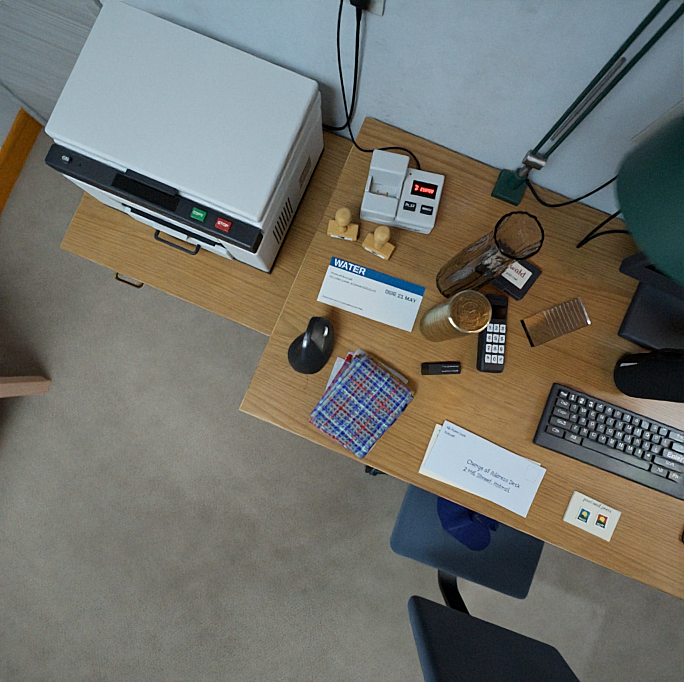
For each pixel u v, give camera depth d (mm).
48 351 1309
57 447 1293
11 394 1157
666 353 471
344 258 572
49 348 1309
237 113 494
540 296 568
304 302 569
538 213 575
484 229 574
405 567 1271
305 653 1258
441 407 561
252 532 1277
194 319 1313
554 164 544
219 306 650
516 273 554
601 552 550
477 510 554
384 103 565
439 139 592
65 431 1295
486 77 454
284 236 636
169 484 1286
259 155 492
